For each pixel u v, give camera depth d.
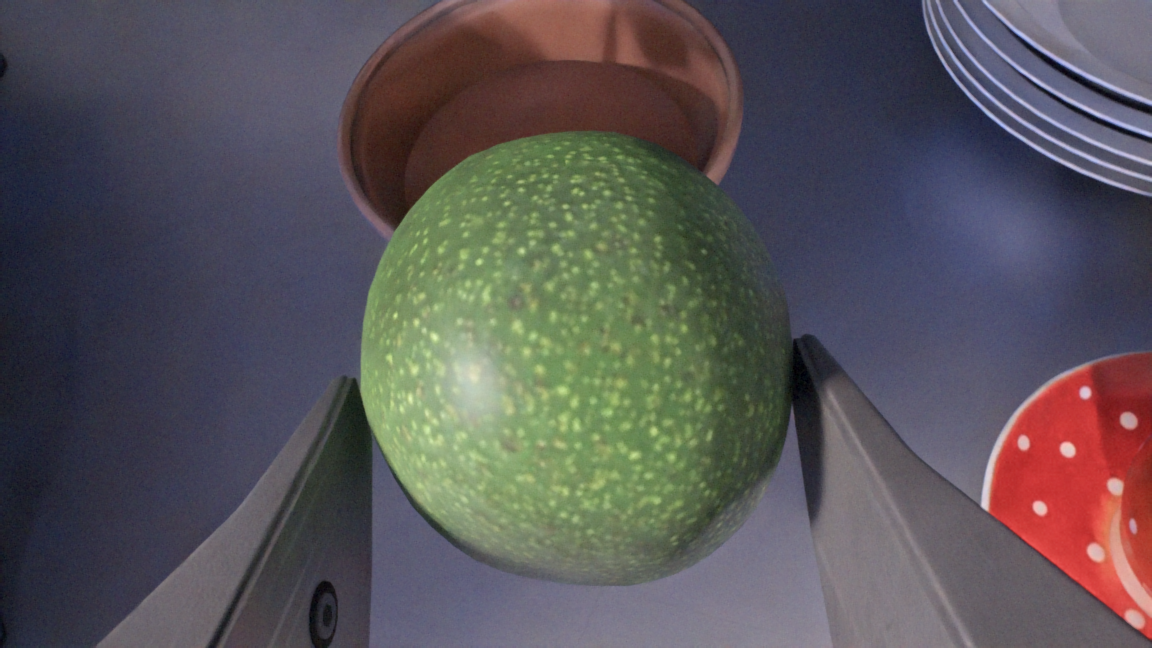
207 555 0.091
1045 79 0.328
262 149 0.469
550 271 0.094
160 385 0.396
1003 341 0.357
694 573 0.323
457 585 0.332
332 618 0.104
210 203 0.453
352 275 0.416
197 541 0.354
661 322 0.093
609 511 0.093
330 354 0.394
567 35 0.359
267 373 0.393
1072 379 0.322
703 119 0.325
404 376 0.098
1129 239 0.375
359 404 0.122
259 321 0.408
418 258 0.103
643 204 0.101
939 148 0.413
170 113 0.494
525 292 0.093
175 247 0.439
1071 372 0.322
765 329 0.103
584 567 0.100
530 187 0.102
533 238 0.096
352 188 0.296
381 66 0.334
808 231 0.397
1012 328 0.359
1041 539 0.301
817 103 0.438
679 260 0.098
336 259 0.422
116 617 0.341
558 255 0.095
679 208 0.103
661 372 0.092
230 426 0.380
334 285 0.414
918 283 0.376
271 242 0.433
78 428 0.389
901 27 0.459
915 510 0.085
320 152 0.462
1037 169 0.400
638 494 0.093
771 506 0.333
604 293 0.093
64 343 0.416
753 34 0.469
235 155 0.469
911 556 0.080
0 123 0.509
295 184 0.452
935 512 0.084
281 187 0.452
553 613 0.322
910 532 0.083
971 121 0.420
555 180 0.103
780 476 0.339
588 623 0.318
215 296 0.420
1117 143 0.326
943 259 0.381
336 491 0.110
